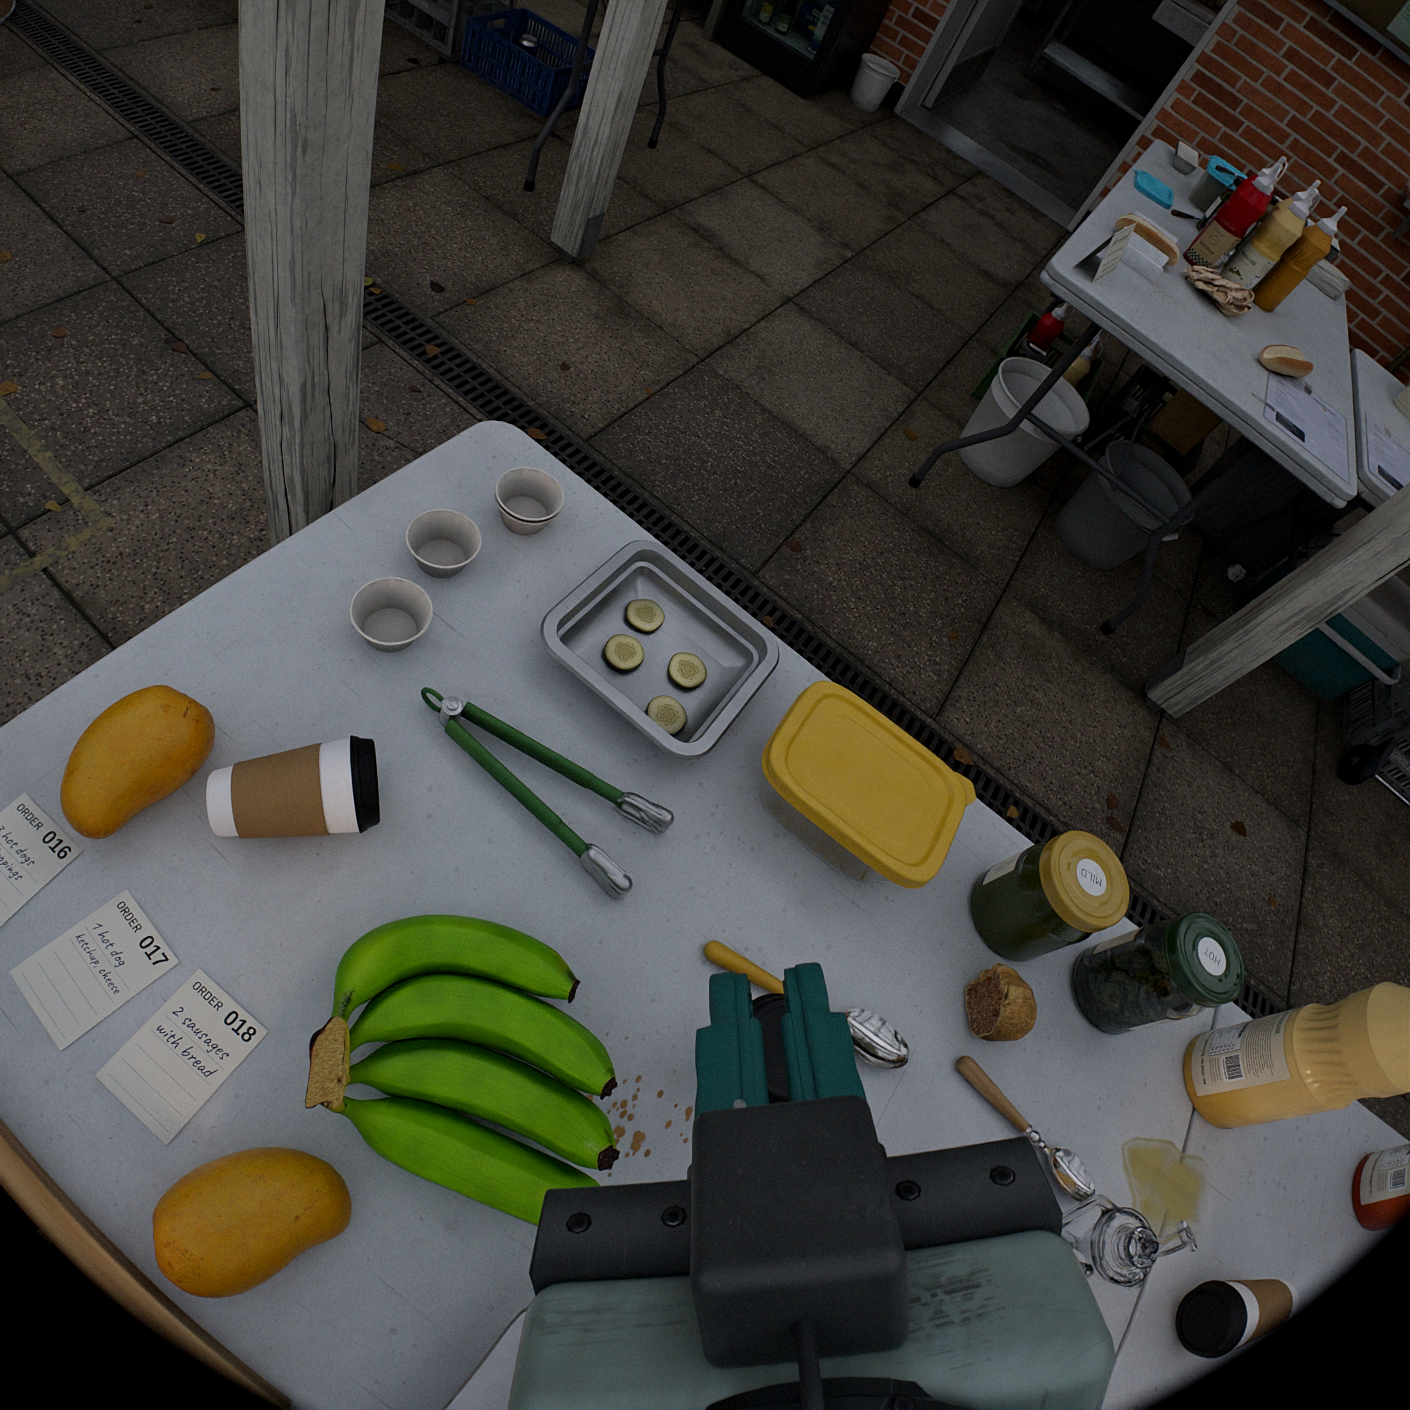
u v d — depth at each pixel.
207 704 0.584
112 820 0.484
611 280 2.307
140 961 0.474
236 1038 0.470
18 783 0.505
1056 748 1.839
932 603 1.978
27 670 1.200
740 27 3.552
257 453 1.584
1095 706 1.961
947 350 2.708
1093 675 2.023
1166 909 1.676
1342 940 1.788
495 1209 0.464
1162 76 6.089
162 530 1.421
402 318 1.941
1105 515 2.149
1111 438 2.612
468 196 2.320
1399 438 1.766
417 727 0.630
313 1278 0.409
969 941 0.679
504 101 2.716
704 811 0.670
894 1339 0.109
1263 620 1.709
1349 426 1.677
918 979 0.645
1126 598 2.254
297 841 0.552
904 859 0.625
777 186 2.996
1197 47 3.089
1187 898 1.712
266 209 0.816
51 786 0.512
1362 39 2.744
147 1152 0.416
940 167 3.673
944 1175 0.143
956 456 2.371
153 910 0.494
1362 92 2.842
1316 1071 0.557
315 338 0.935
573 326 2.133
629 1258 0.133
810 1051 0.193
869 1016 0.610
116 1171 0.403
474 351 1.959
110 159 1.930
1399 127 2.829
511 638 0.703
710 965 0.599
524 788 0.605
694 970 0.593
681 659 0.741
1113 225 1.852
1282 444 1.502
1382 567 1.509
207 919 0.504
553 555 0.769
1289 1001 1.638
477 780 0.622
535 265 2.232
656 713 0.700
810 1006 0.209
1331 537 2.208
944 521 2.178
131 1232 0.386
